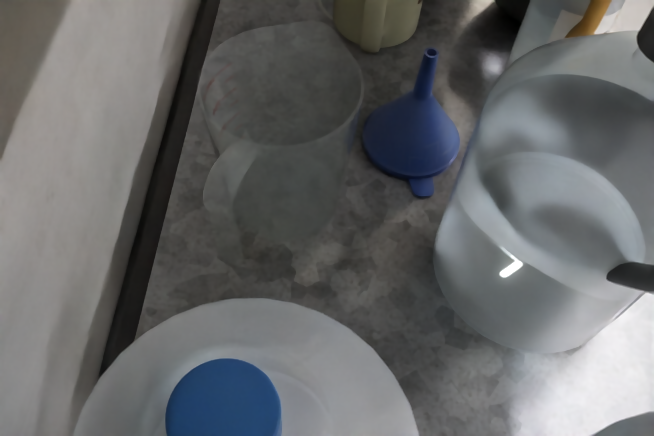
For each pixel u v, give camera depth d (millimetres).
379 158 573
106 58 505
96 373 543
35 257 411
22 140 381
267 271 519
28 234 399
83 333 506
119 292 588
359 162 582
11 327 386
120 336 577
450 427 456
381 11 572
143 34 593
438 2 707
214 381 198
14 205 378
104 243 538
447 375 477
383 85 635
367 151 582
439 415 460
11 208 374
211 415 192
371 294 511
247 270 519
